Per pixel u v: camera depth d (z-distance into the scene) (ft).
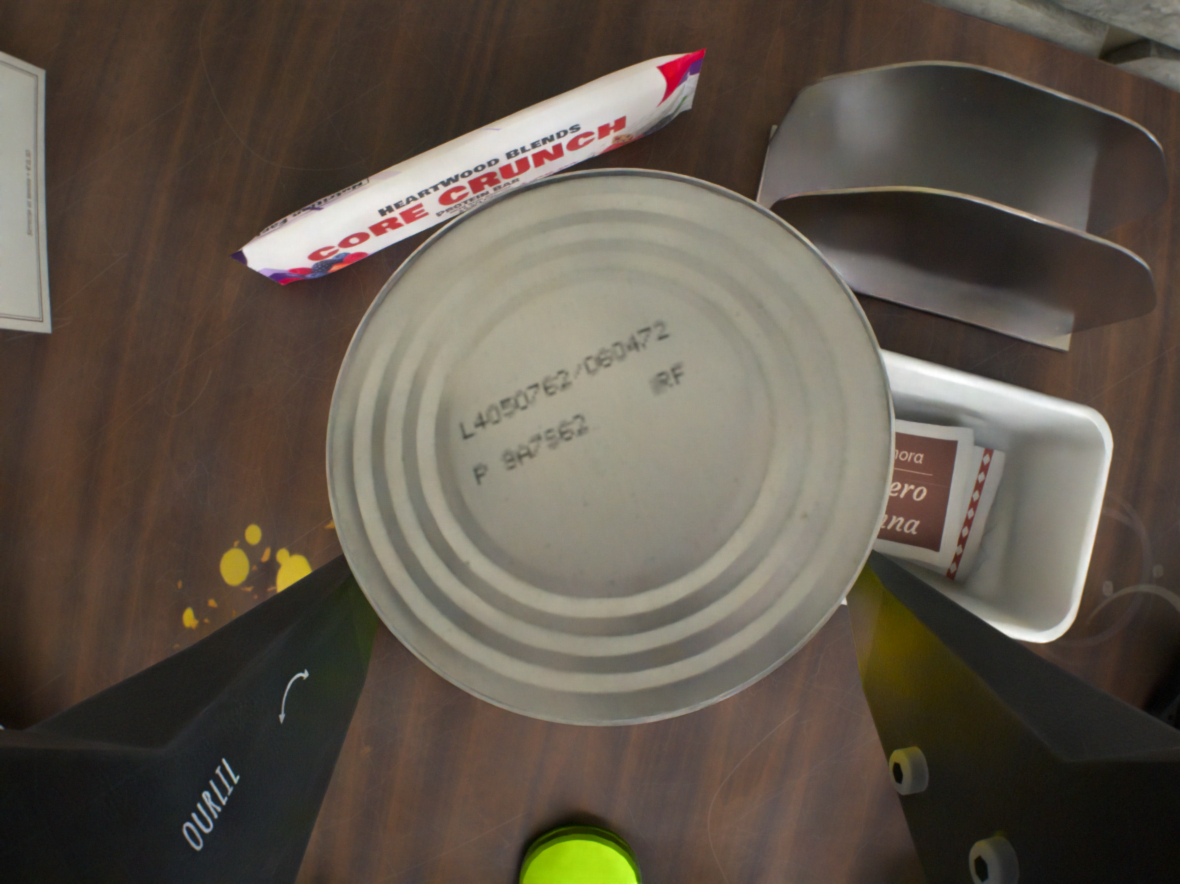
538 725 0.872
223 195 0.879
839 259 0.845
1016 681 0.273
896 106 0.701
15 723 0.865
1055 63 0.892
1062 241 0.617
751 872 0.871
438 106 0.883
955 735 0.293
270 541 0.873
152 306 0.876
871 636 0.370
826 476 0.335
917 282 0.851
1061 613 0.724
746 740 0.874
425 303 0.381
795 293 0.358
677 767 0.873
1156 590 0.882
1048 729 0.243
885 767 0.875
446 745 0.871
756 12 0.889
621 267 0.372
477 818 0.870
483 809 0.870
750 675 0.321
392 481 0.360
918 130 0.736
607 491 0.345
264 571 0.872
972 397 0.759
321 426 0.876
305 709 0.323
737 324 0.358
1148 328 0.887
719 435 0.345
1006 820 0.256
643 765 0.873
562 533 0.343
